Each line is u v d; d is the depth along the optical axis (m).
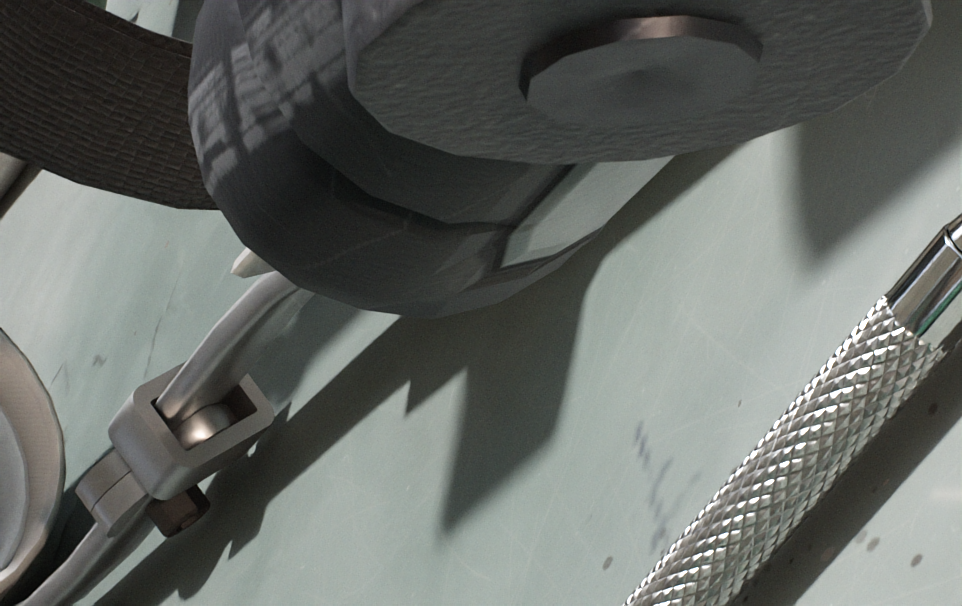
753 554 0.225
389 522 0.333
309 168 0.080
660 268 0.287
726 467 0.250
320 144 0.078
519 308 0.324
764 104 0.071
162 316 0.515
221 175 0.086
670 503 0.258
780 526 0.224
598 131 0.072
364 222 0.081
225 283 0.477
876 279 0.238
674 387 0.269
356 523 0.346
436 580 0.309
